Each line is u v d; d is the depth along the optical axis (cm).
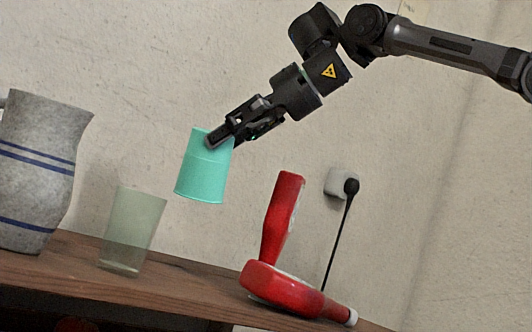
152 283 109.2
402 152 220.0
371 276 219.9
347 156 204.3
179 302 104.0
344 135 202.2
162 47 159.7
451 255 229.5
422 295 232.1
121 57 153.6
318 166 197.4
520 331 212.0
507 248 219.7
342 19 194.4
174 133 165.4
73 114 97.9
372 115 208.4
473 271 224.2
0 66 137.5
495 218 223.9
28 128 96.6
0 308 139.6
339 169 198.8
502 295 217.4
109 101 153.5
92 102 151.0
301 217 196.3
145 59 157.5
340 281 211.0
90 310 158.6
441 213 234.6
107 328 156.0
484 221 225.7
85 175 152.6
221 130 121.9
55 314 147.5
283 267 194.9
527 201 219.3
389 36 116.8
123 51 153.7
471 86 237.8
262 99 118.9
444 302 227.3
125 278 105.5
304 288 121.1
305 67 122.1
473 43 110.2
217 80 170.9
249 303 122.2
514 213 220.8
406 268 230.7
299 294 120.4
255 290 119.4
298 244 197.2
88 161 152.5
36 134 96.7
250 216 184.4
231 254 182.3
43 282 89.8
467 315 222.2
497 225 223.0
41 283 89.6
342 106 199.8
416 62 217.5
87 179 153.0
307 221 198.1
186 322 176.4
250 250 186.2
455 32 227.6
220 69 170.9
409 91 217.5
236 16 171.5
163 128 163.3
